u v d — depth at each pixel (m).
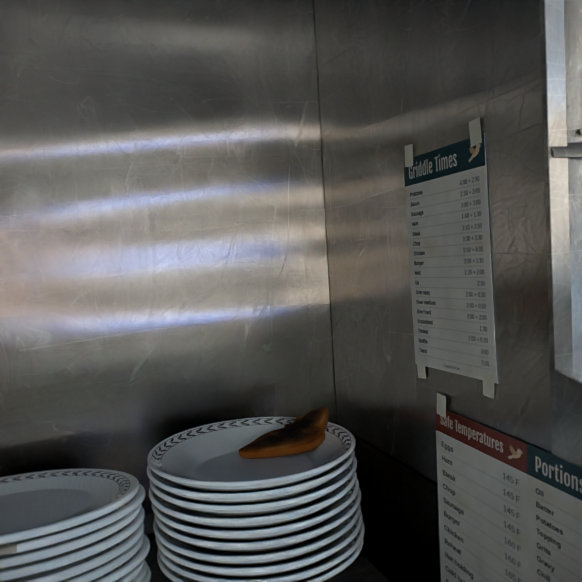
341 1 0.798
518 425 0.545
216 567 0.612
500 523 0.574
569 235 0.495
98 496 0.651
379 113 0.730
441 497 0.665
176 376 0.844
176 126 0.827
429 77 0.629
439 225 0.631
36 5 0.764
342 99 0.819
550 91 0.481
